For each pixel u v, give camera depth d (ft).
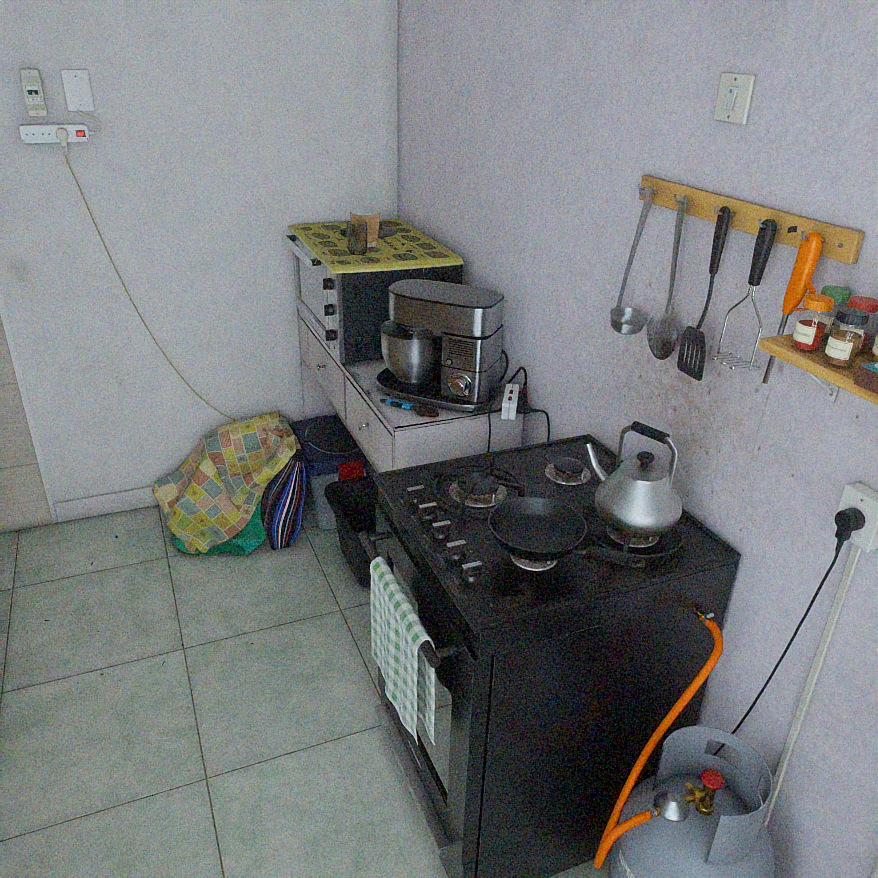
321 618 8.642
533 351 7.297
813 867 4.965
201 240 9.310
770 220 4.251
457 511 5.442
